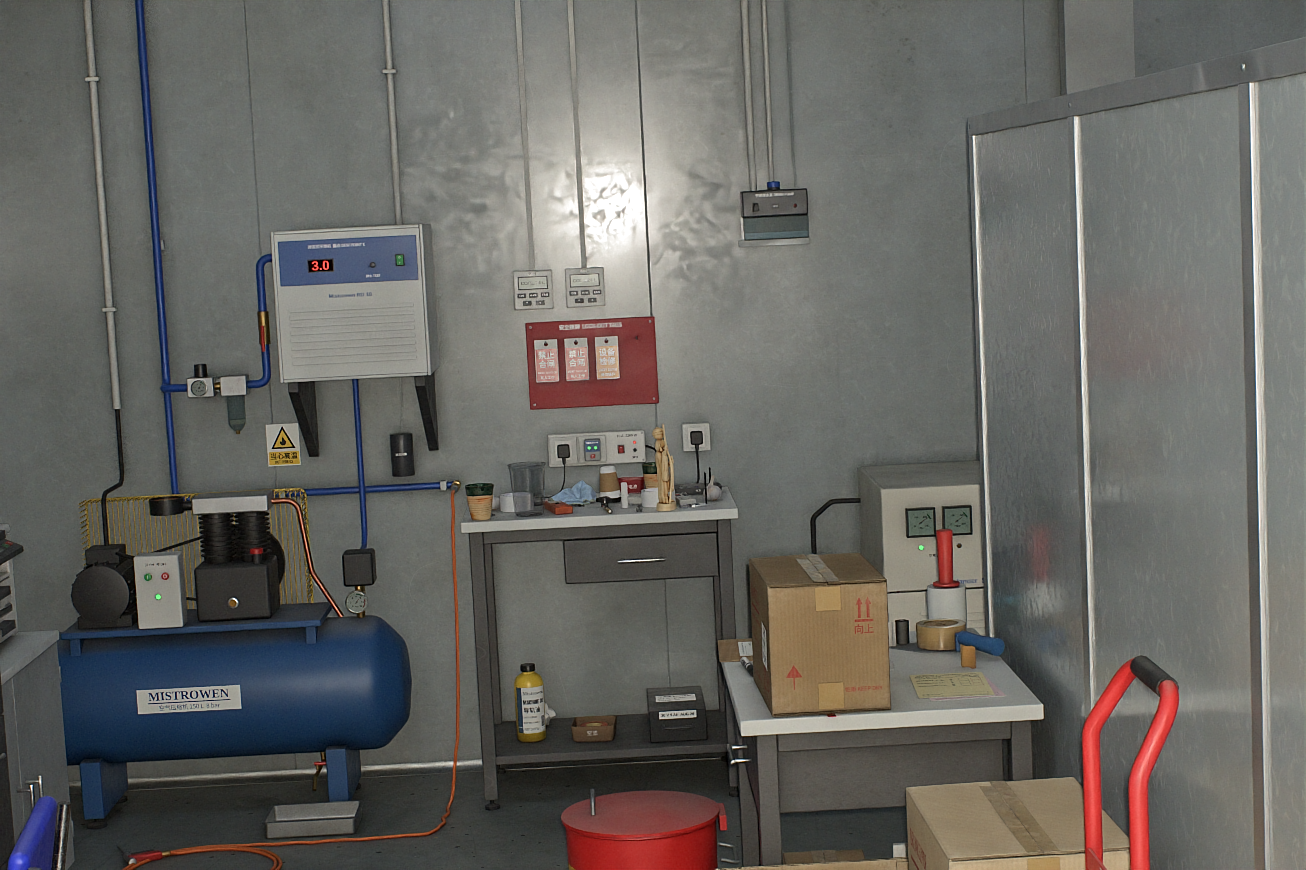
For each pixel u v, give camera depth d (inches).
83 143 262.18
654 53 263.14
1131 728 142.06
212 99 262.11
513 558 268.96
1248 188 109.67
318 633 253.79
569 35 262.23
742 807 192.76
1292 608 106.82
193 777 270.49
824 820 241.74
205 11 261.01
